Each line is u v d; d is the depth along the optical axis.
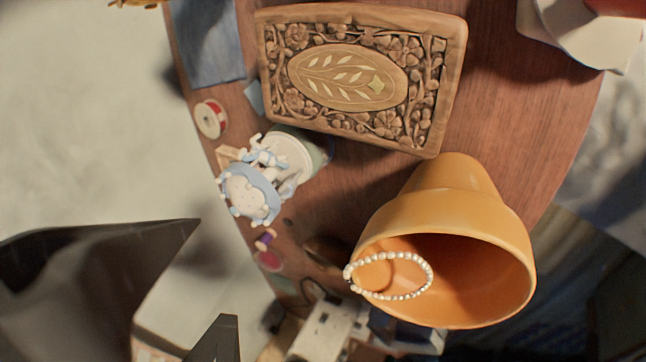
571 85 0.106
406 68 0.126
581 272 0.814
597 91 0.091
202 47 0.258
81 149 0.210
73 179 0.205
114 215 0.279
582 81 0.097
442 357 2.569
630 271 0.462
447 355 2.462
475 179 0.151
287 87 0.174
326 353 0.421
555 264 0.912
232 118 0.321
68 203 0.201
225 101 0.306
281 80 0.172
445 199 0.122
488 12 0.115
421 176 0.180
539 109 0.135
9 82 0.080
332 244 0.355
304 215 0.387
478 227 0.100
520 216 0.201
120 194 0.286
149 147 0.321
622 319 0.388
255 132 0.317
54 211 0.180
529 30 0.091
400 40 0.115
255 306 0.745
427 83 0.125
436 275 0.208
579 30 0.062
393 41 0.118
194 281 0.471
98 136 0.232
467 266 0.193
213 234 0.508
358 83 0.146
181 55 0.283
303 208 0.376
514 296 0.122
